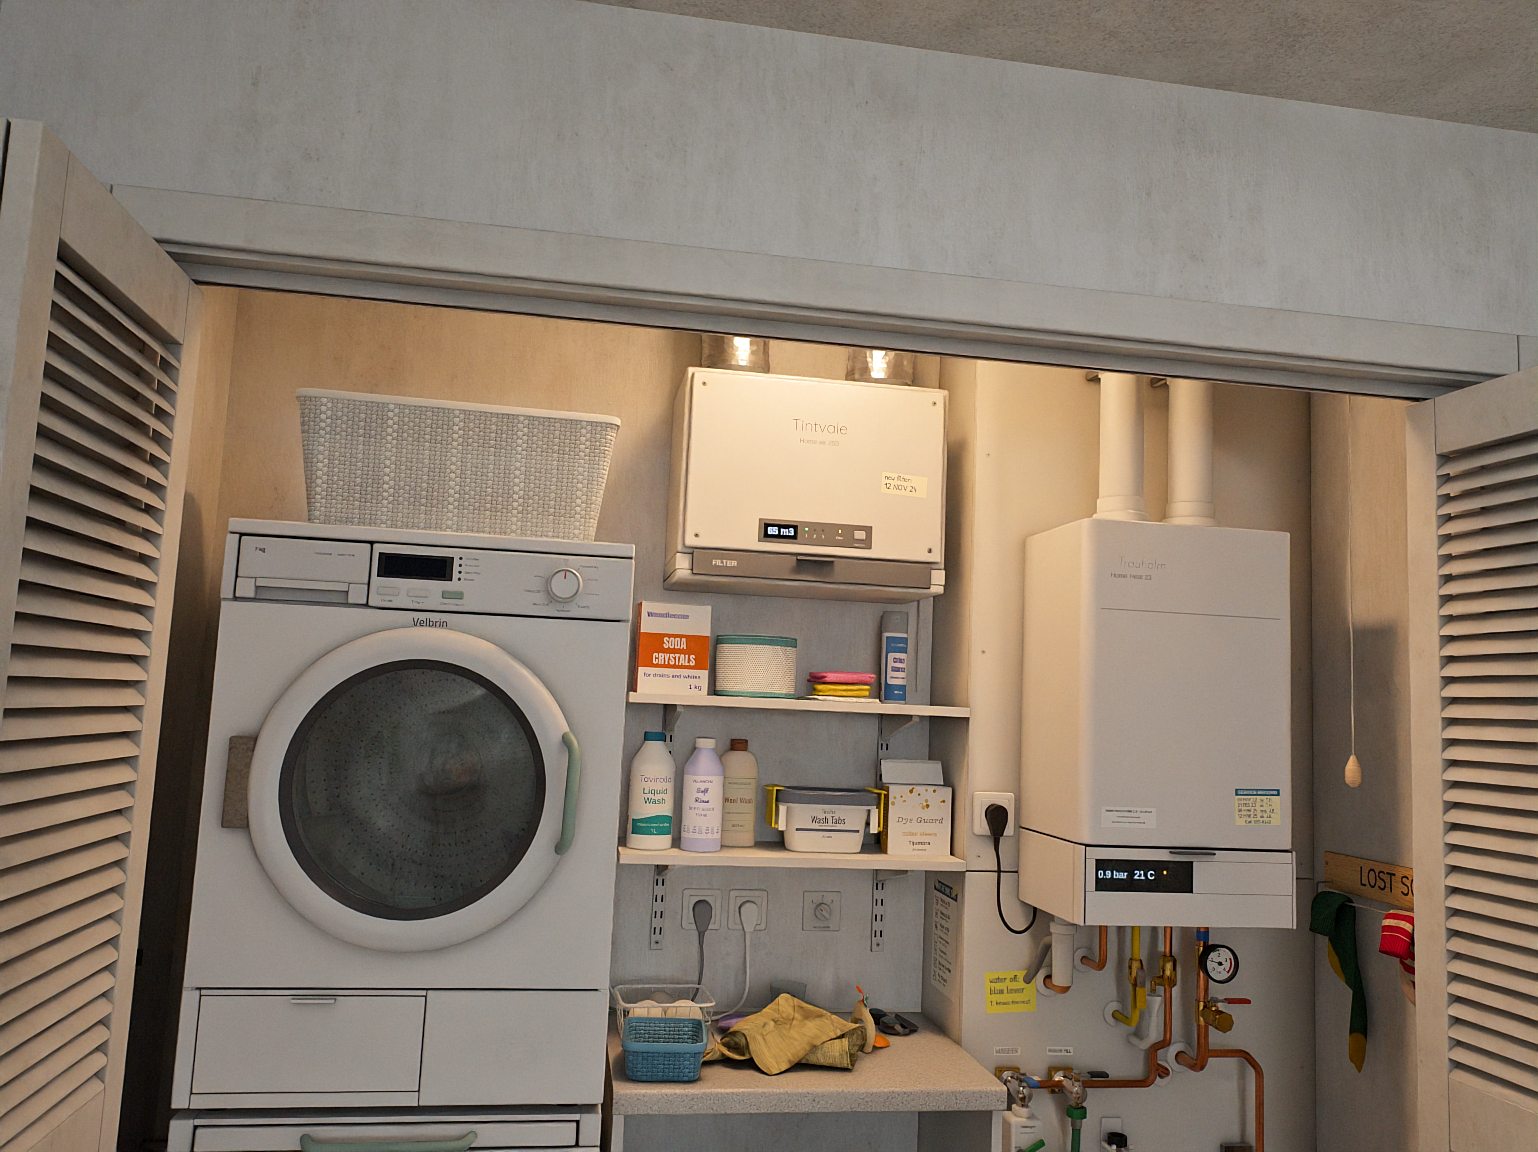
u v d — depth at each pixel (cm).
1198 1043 224.9
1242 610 214.4
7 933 119.9
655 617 230.9
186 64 158.1
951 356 178.2
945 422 236.4
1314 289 183.4
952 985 232.9
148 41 157.5
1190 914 206.8
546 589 184.4
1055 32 170.8
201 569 230.6
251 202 156.0
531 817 178.7
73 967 135.0
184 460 158.1
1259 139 184.6
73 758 129.7
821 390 231.5
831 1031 209.5
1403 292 186.0
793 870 250.1
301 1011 172.9
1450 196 189.3
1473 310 187.8
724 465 226.6
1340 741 236.7
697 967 244.7
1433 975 178.1
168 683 215.6
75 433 125.2
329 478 188.1
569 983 179.3
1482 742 174.9
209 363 227.4
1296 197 184.6
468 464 192.2
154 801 212.2
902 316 170.6
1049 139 178.4
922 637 260.2
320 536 179.9
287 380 243.2
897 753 256.6
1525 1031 162.6
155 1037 221.4
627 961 242.5
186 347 156.2
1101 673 208.6
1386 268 186.0
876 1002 250.2
